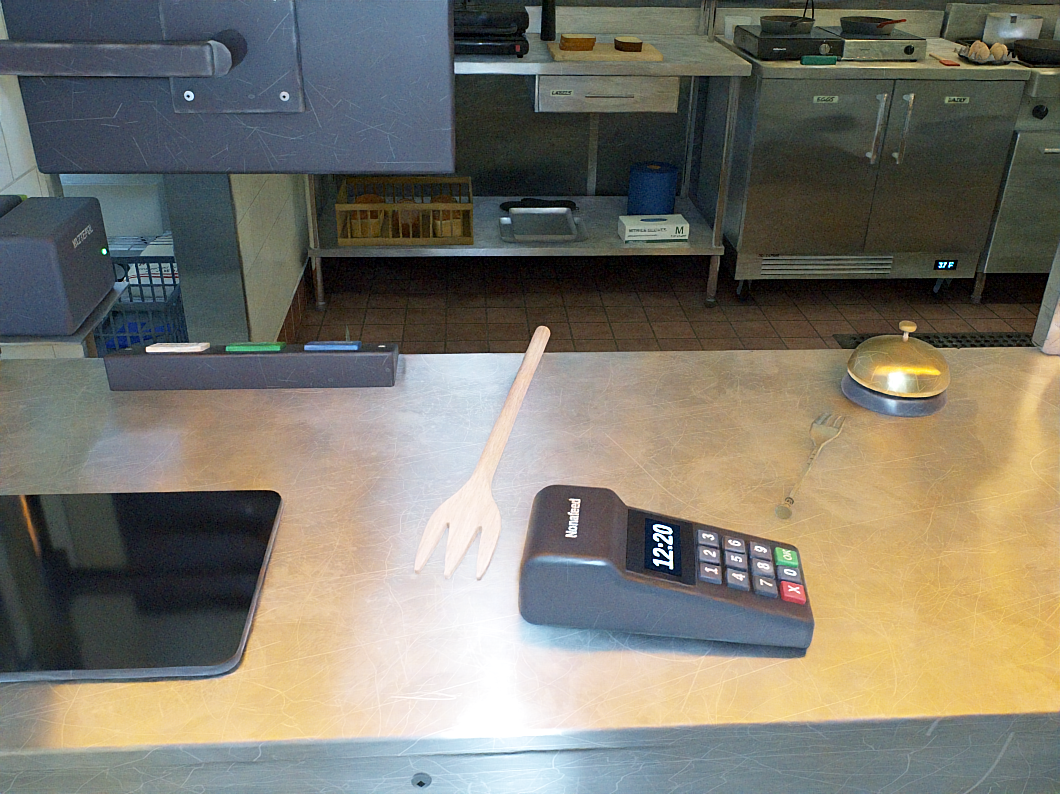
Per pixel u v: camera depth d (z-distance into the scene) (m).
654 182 3.844
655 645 0.562
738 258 3.670
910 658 0.557
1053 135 3.488
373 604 0.589
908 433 0.785
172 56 0.745
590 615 0.563
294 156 0.870
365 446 0.752
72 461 0.725
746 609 0.552
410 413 0.799
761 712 0.518
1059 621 0.587
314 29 0.821
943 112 3.432
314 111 0.853
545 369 0.875
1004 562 0.637
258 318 2.879
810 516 0.680
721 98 3.857
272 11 0.801
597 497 0.601
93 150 0.856
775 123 3.412
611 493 0.607
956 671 0.548
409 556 0.632
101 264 1.091
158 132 0.853
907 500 0.699
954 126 3.458
